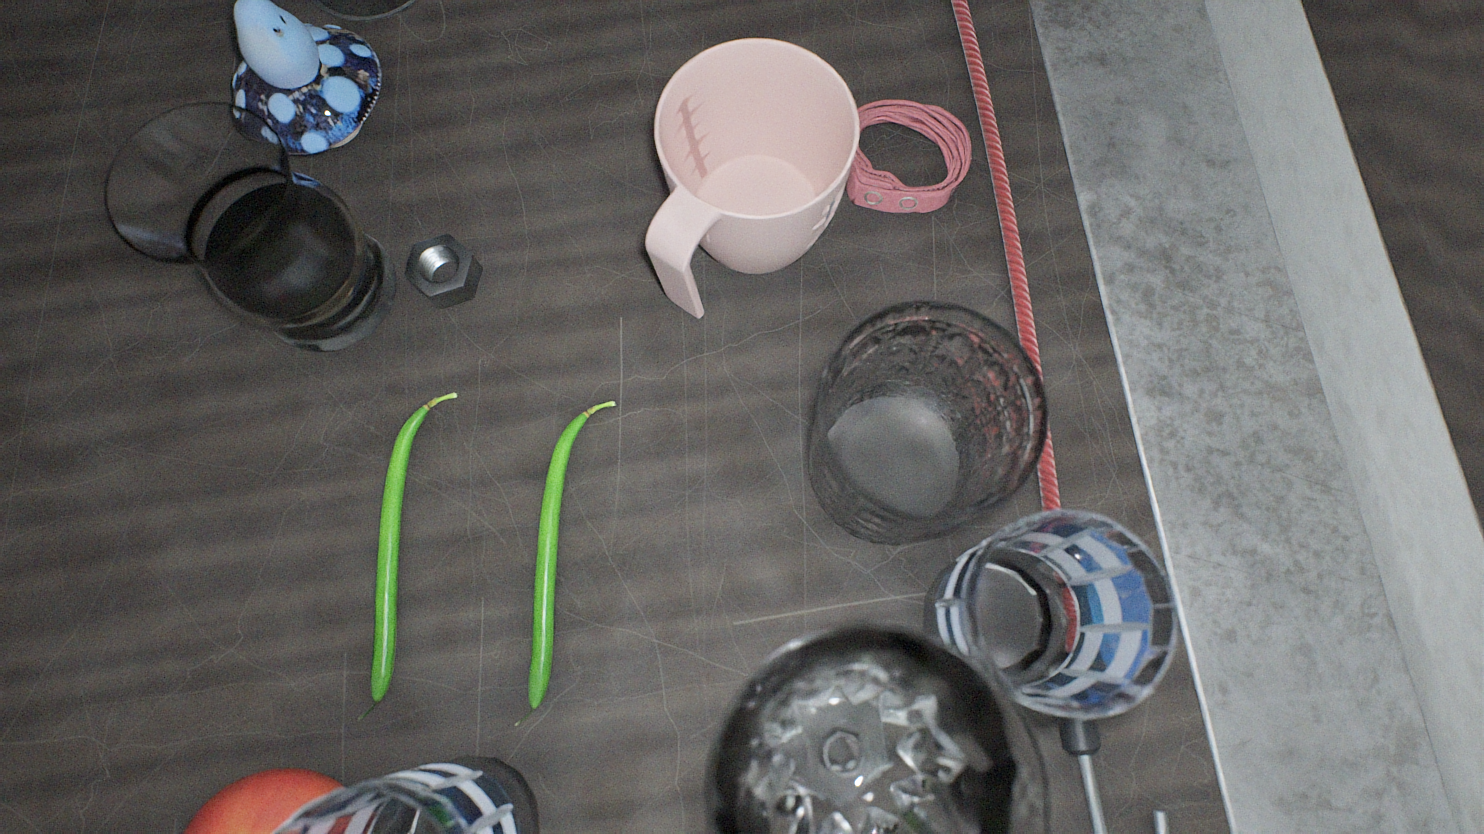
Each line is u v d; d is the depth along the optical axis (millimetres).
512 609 375
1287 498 389
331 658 369
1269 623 375
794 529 385
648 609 375
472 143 435
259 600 376
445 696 366
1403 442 365
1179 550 383
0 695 365
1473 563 337
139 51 448
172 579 378
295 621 373
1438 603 356
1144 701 366
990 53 450
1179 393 402
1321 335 407
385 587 369
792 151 416
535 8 456
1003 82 445
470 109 440
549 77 445
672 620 374
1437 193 316
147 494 387
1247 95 441
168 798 355
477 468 391
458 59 447
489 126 437
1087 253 420
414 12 455
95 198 426
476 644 371
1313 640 373
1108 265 419
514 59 448
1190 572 380
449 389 401
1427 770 359
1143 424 398
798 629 373
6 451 392
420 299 413
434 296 397
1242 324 411
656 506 387
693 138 395
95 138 435
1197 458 394
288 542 382
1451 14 302
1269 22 418
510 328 409
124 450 393
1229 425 398
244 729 362
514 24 453
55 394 399
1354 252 380
